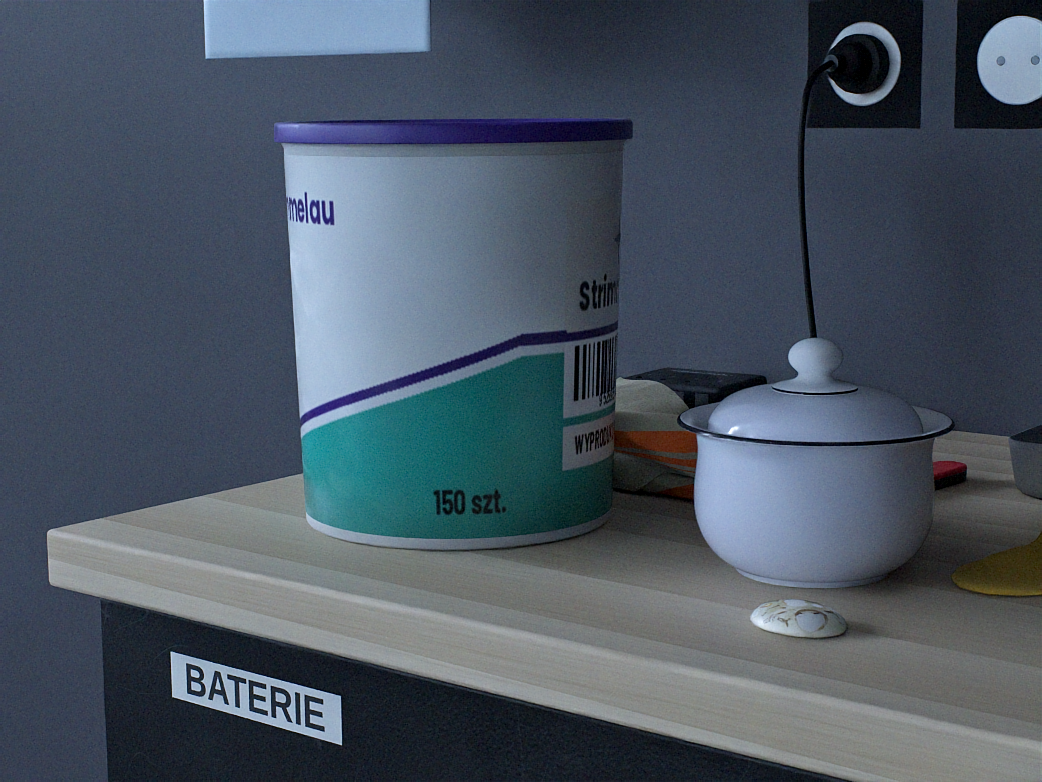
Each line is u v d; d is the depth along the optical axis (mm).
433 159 806
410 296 819
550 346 835
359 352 834
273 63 1462
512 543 843
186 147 1537
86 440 1667
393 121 953
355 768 806
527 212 818
